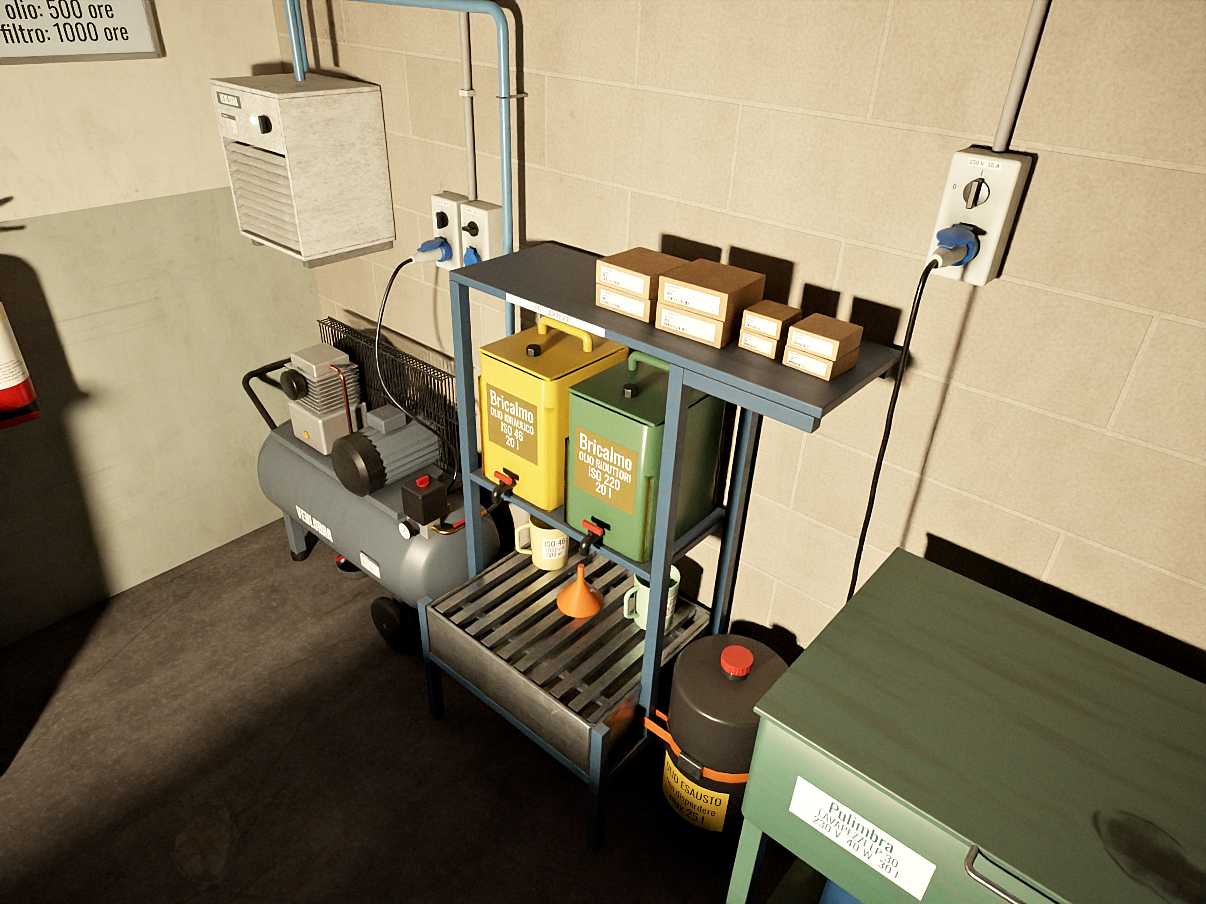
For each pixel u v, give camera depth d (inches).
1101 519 51.97
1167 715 44.89
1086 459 51.16
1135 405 48.13
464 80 73.34
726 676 67.48
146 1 79.82
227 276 97.25
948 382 55.18
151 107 84.25
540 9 65.76
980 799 39.77
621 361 70.45
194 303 95.40
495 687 74.78
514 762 82.46
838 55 51.68
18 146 76.84
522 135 72.40
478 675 76.15
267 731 84.53
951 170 47.59
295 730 84.78
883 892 43.48
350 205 85.02
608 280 58.83
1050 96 45.00
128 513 98.80
